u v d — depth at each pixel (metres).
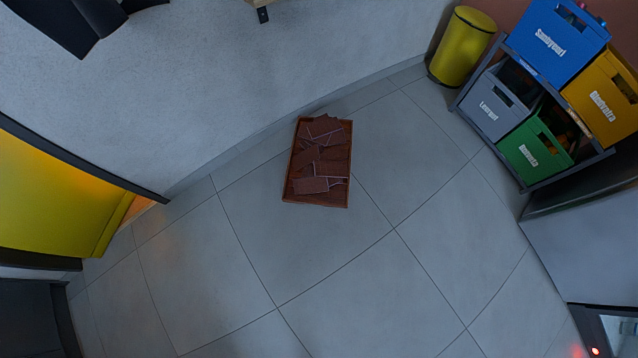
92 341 0.528
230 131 0.807
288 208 0.855
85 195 0.580
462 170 0.908
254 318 0.677
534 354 0.509
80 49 0.229
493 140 0.876
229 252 0.781
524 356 0.517
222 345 0.623
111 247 0.761
